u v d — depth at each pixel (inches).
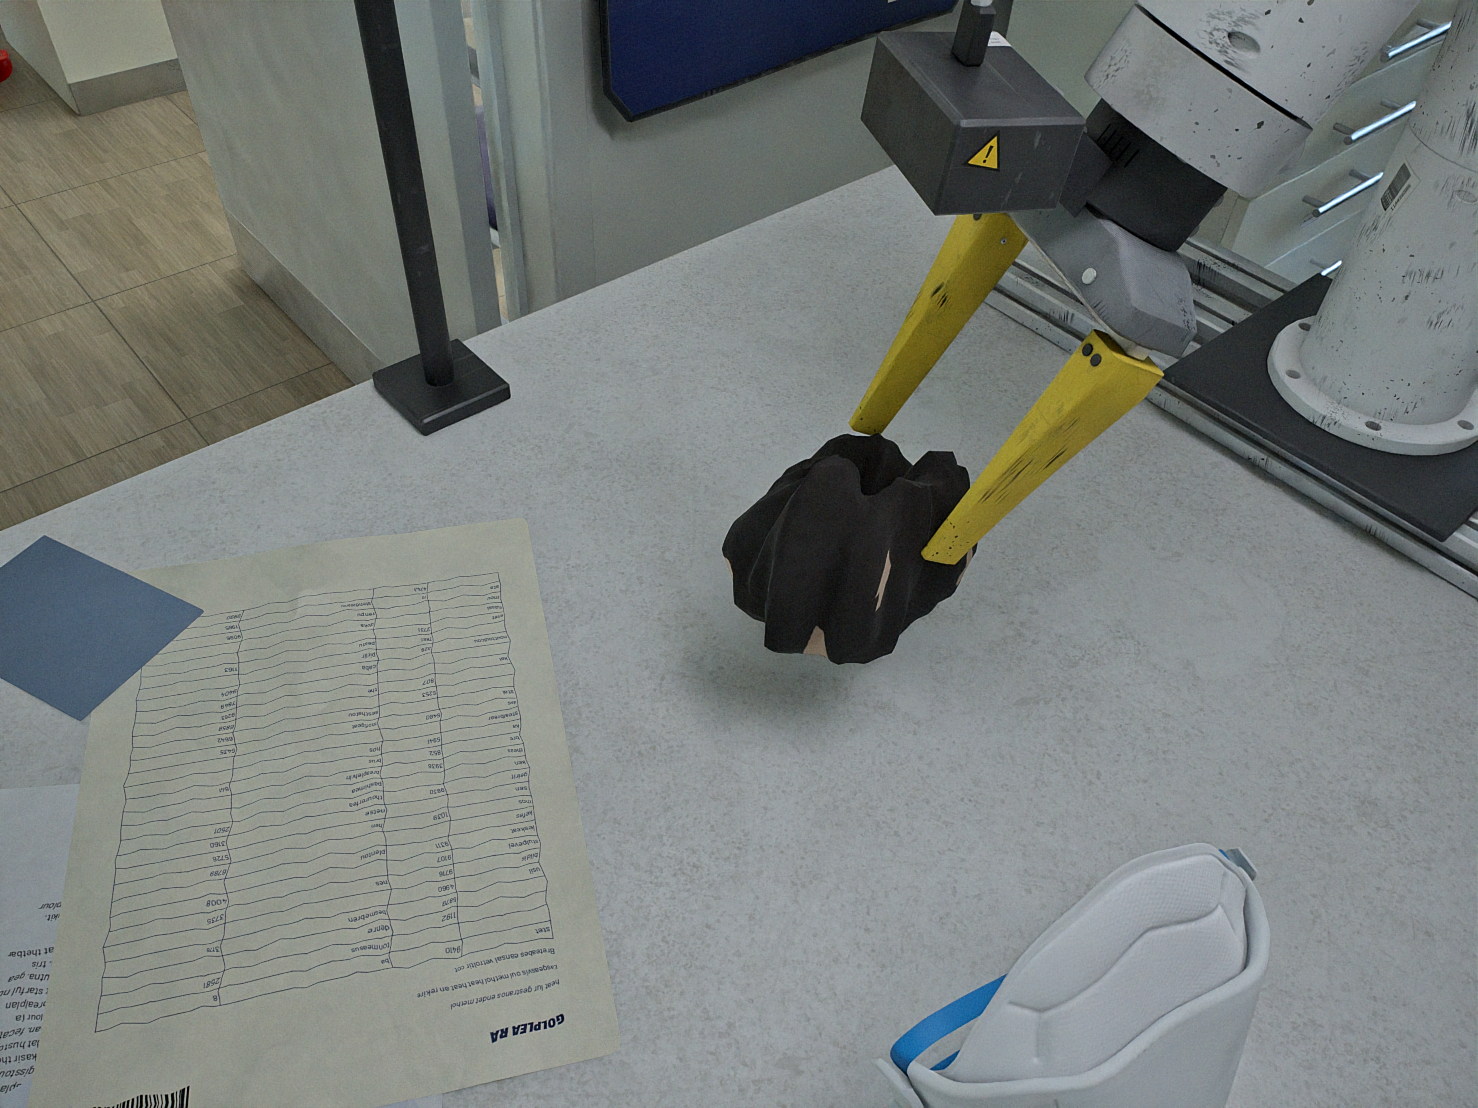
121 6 106.17
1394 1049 18.07
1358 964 19.01
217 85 76.88
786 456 27.03
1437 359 24.74
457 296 62.01
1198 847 15.06
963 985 18.45
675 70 51.95
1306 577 25.10
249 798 20.08
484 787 20.47
